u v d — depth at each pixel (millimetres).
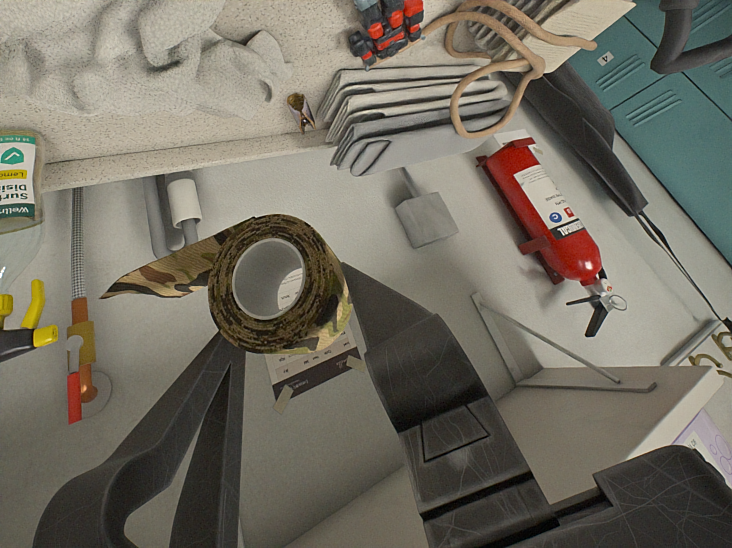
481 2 464
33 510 405
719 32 1023
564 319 780
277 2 399
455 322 694
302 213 713
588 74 1336
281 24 430
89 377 447
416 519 404
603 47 1281
